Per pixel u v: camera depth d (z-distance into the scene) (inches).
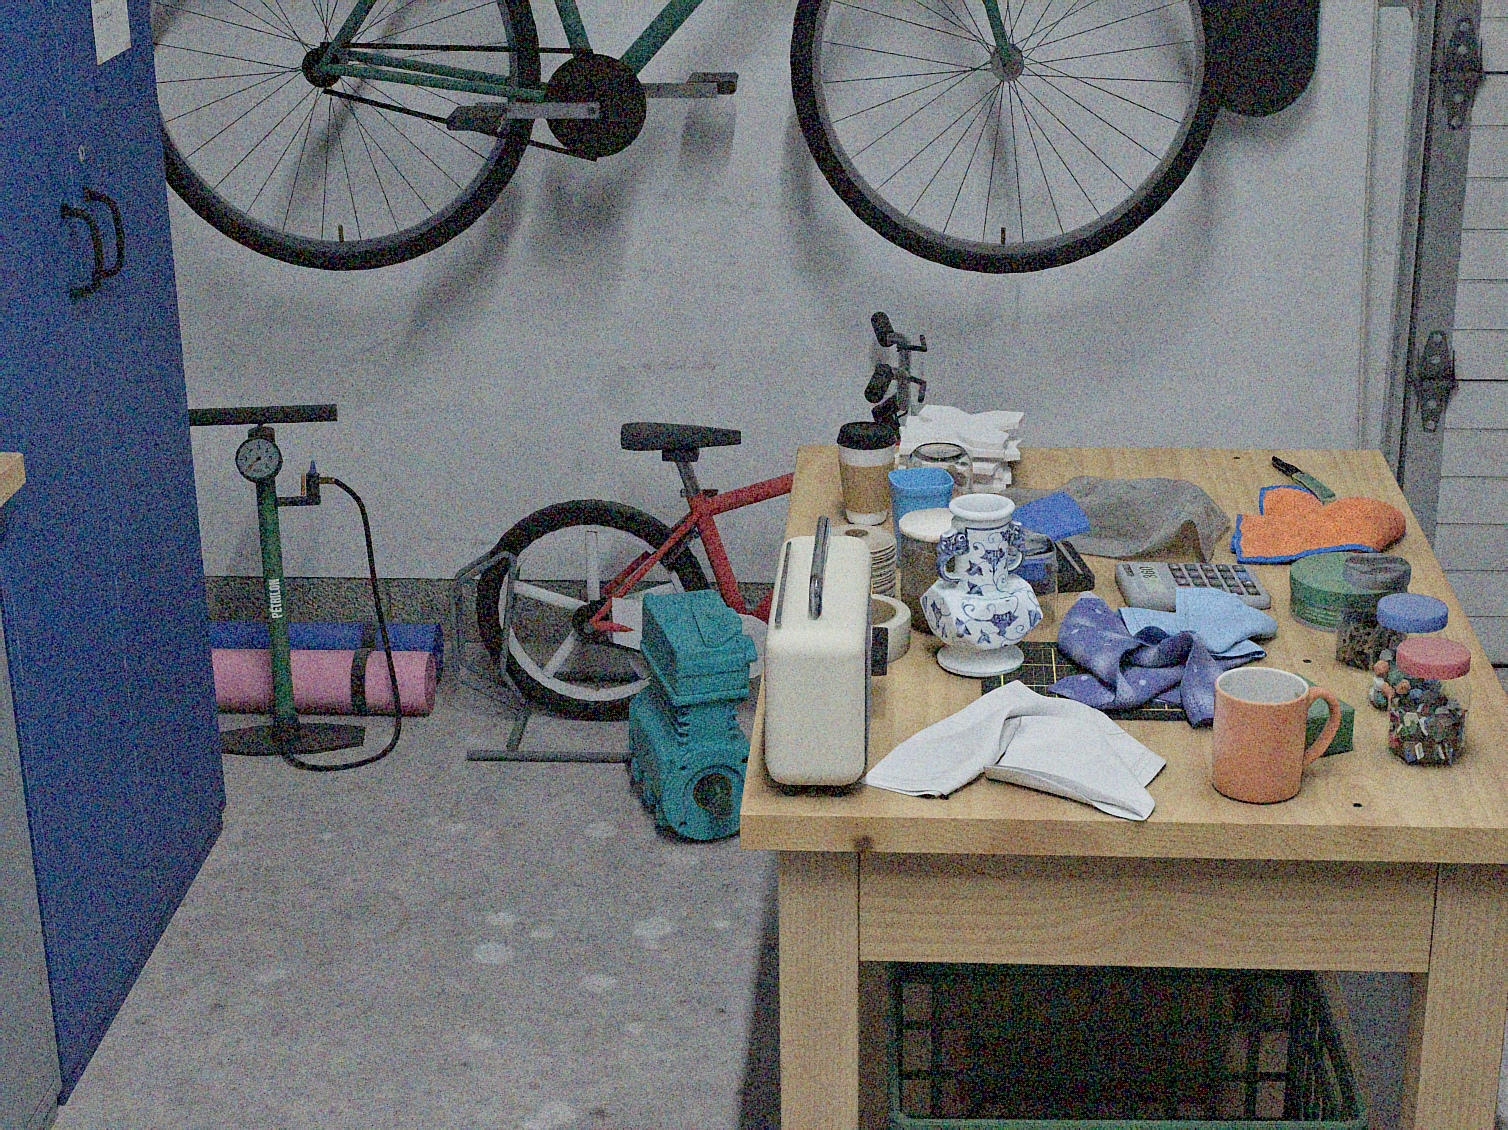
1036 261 160.02
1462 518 176.30
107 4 133.83
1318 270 173.05
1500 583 177.83
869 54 169.74
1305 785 86.58
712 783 154.41
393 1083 131.82
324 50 156.85
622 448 165.63
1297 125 169.63
